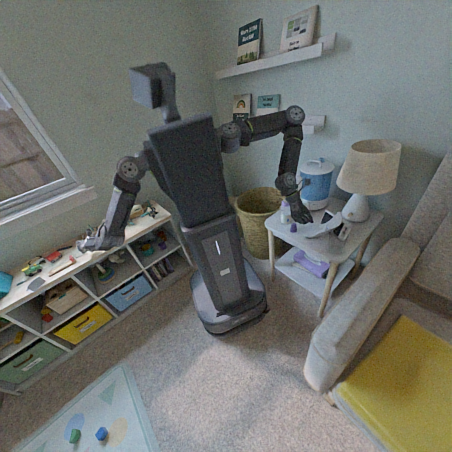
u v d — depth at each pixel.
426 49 0.672
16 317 1.049
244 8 1.069
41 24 0.931
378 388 0.600
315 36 0.891
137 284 1.446
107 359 1.279
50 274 1.087
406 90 0.757
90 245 0.901
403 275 0.725
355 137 0.971
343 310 0.657
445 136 0.740
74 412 1.085
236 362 1.120
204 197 0.682
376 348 0.677
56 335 1.223
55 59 1.001
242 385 1.034
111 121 1.247
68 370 1.275
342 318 0.631
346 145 1.022
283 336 1.175
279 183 0.819
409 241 0.812
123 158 0.706
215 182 0.665
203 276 0.902
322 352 0.589
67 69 1.041
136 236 1.257
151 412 1.024
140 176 0.735
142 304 1.542
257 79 1.225
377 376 0.618
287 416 0.912
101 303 1.304
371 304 0.654
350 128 0.968
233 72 1.212
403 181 0.911
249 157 1.651
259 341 1.181
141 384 1.131
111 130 1.266
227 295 1.031
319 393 0.951
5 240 1.165
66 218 1.309
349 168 0.850
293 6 0.897
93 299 1.270
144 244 1.515
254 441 0.873
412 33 0.678
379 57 0.768
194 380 1.094
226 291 1.008
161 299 1.556
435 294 0.822
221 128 0.776
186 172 0.612
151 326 1.396
